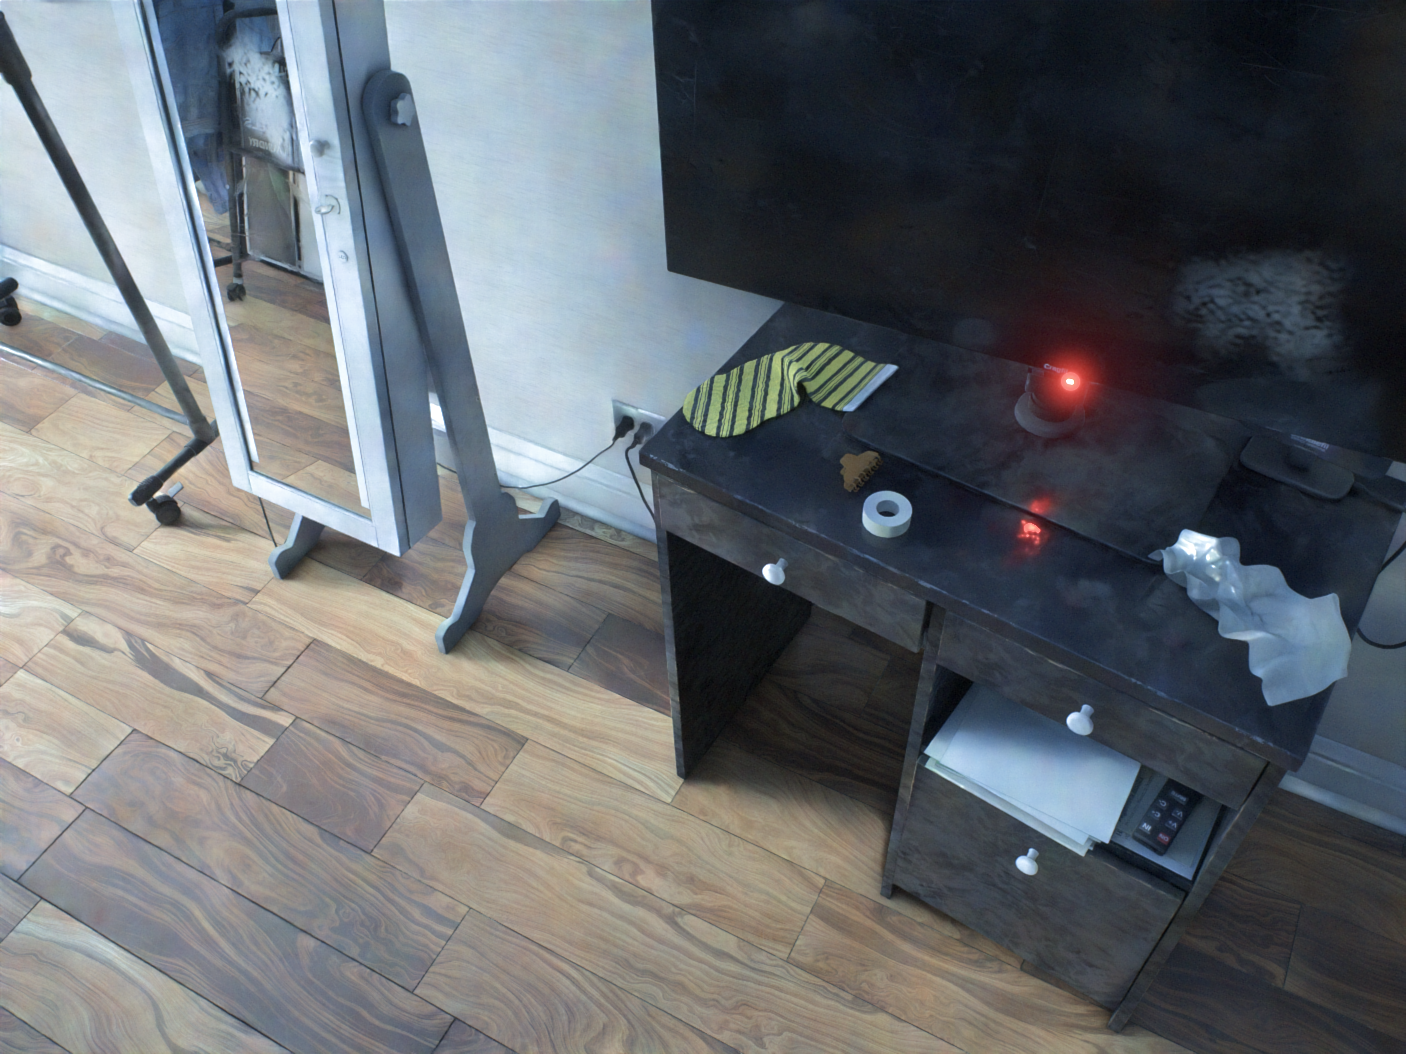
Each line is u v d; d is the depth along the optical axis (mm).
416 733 2119
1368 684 1805
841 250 1354
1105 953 1600
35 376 2781
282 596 2332
